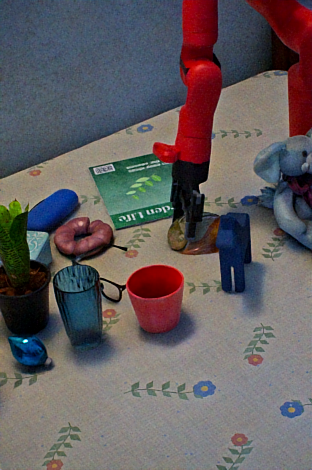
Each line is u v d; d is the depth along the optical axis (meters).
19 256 2.157
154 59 2.928
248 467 1.930
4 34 2.659
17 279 2.190
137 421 2.030
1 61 2.686
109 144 2.798
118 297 2.311
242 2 3.004
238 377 2.097
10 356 2.197
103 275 2.374
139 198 2.584
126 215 2.535
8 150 2.807
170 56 2.952
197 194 2.344
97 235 2.445
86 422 2.038
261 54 3.120
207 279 2.332
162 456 1.963
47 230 2.502
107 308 2.287
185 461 1.951
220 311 2.246
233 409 2.036
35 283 2.200
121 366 2.146
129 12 2.822
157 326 2.192
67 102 2.840
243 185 2.600
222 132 2.792
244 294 2.280
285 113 2.841
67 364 2.161
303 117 2.577
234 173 2.643
